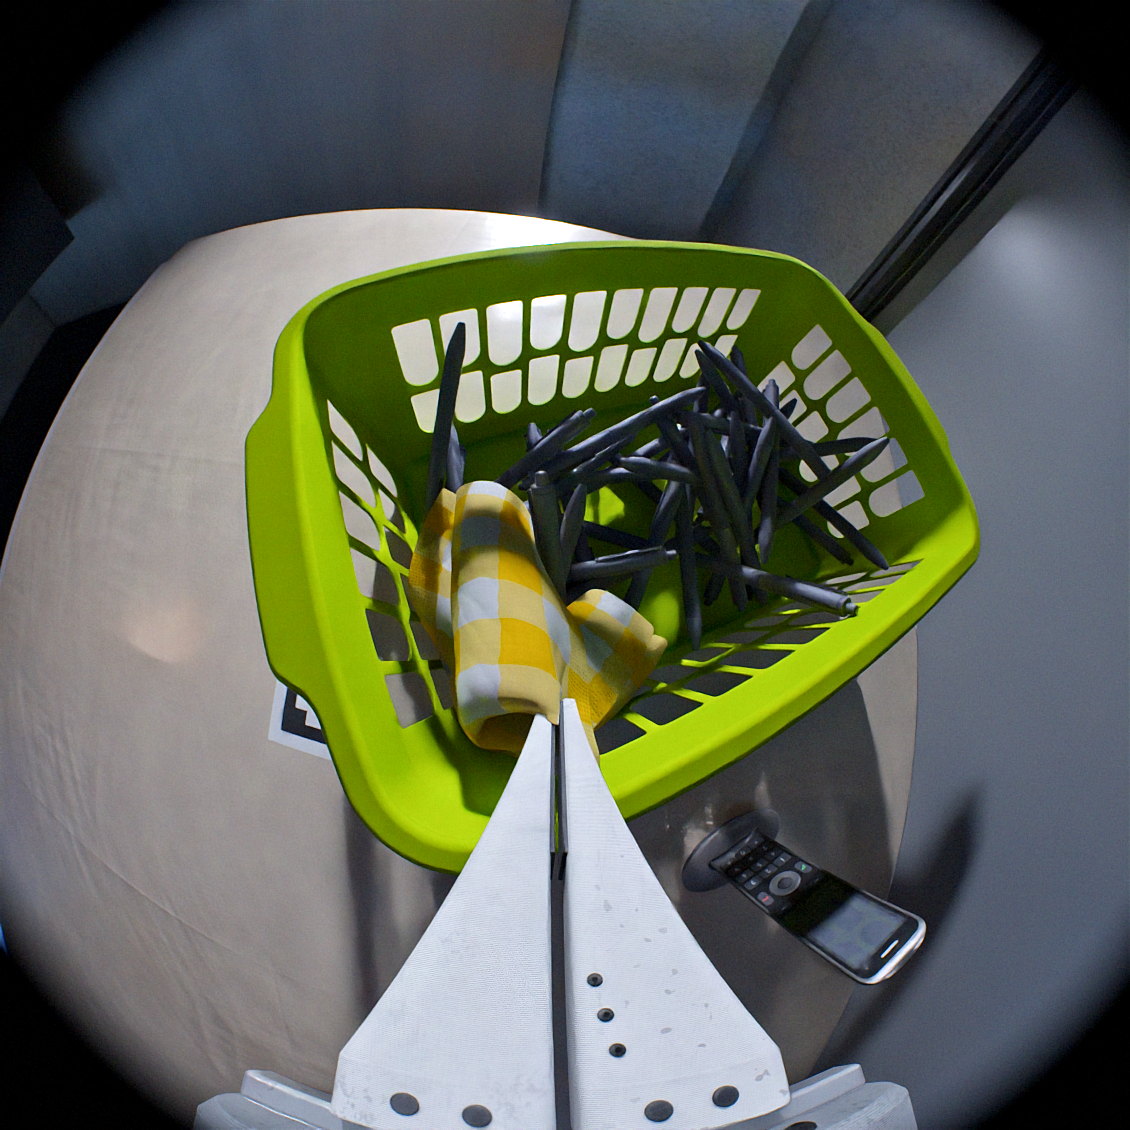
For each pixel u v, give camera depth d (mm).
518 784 88
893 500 368
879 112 285
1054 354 154
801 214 623
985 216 177
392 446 254
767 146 732
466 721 119
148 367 258
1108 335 89
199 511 238
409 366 306
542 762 96
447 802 119
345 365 177
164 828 157
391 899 191
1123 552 105
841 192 472
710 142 748
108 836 128
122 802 148
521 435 301
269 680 219
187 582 221
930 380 321
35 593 159
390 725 121
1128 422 90
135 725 176
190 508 236
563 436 228
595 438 239
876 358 217
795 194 634
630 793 110
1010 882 120
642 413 243
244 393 272
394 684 237
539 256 174
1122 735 78
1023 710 180
